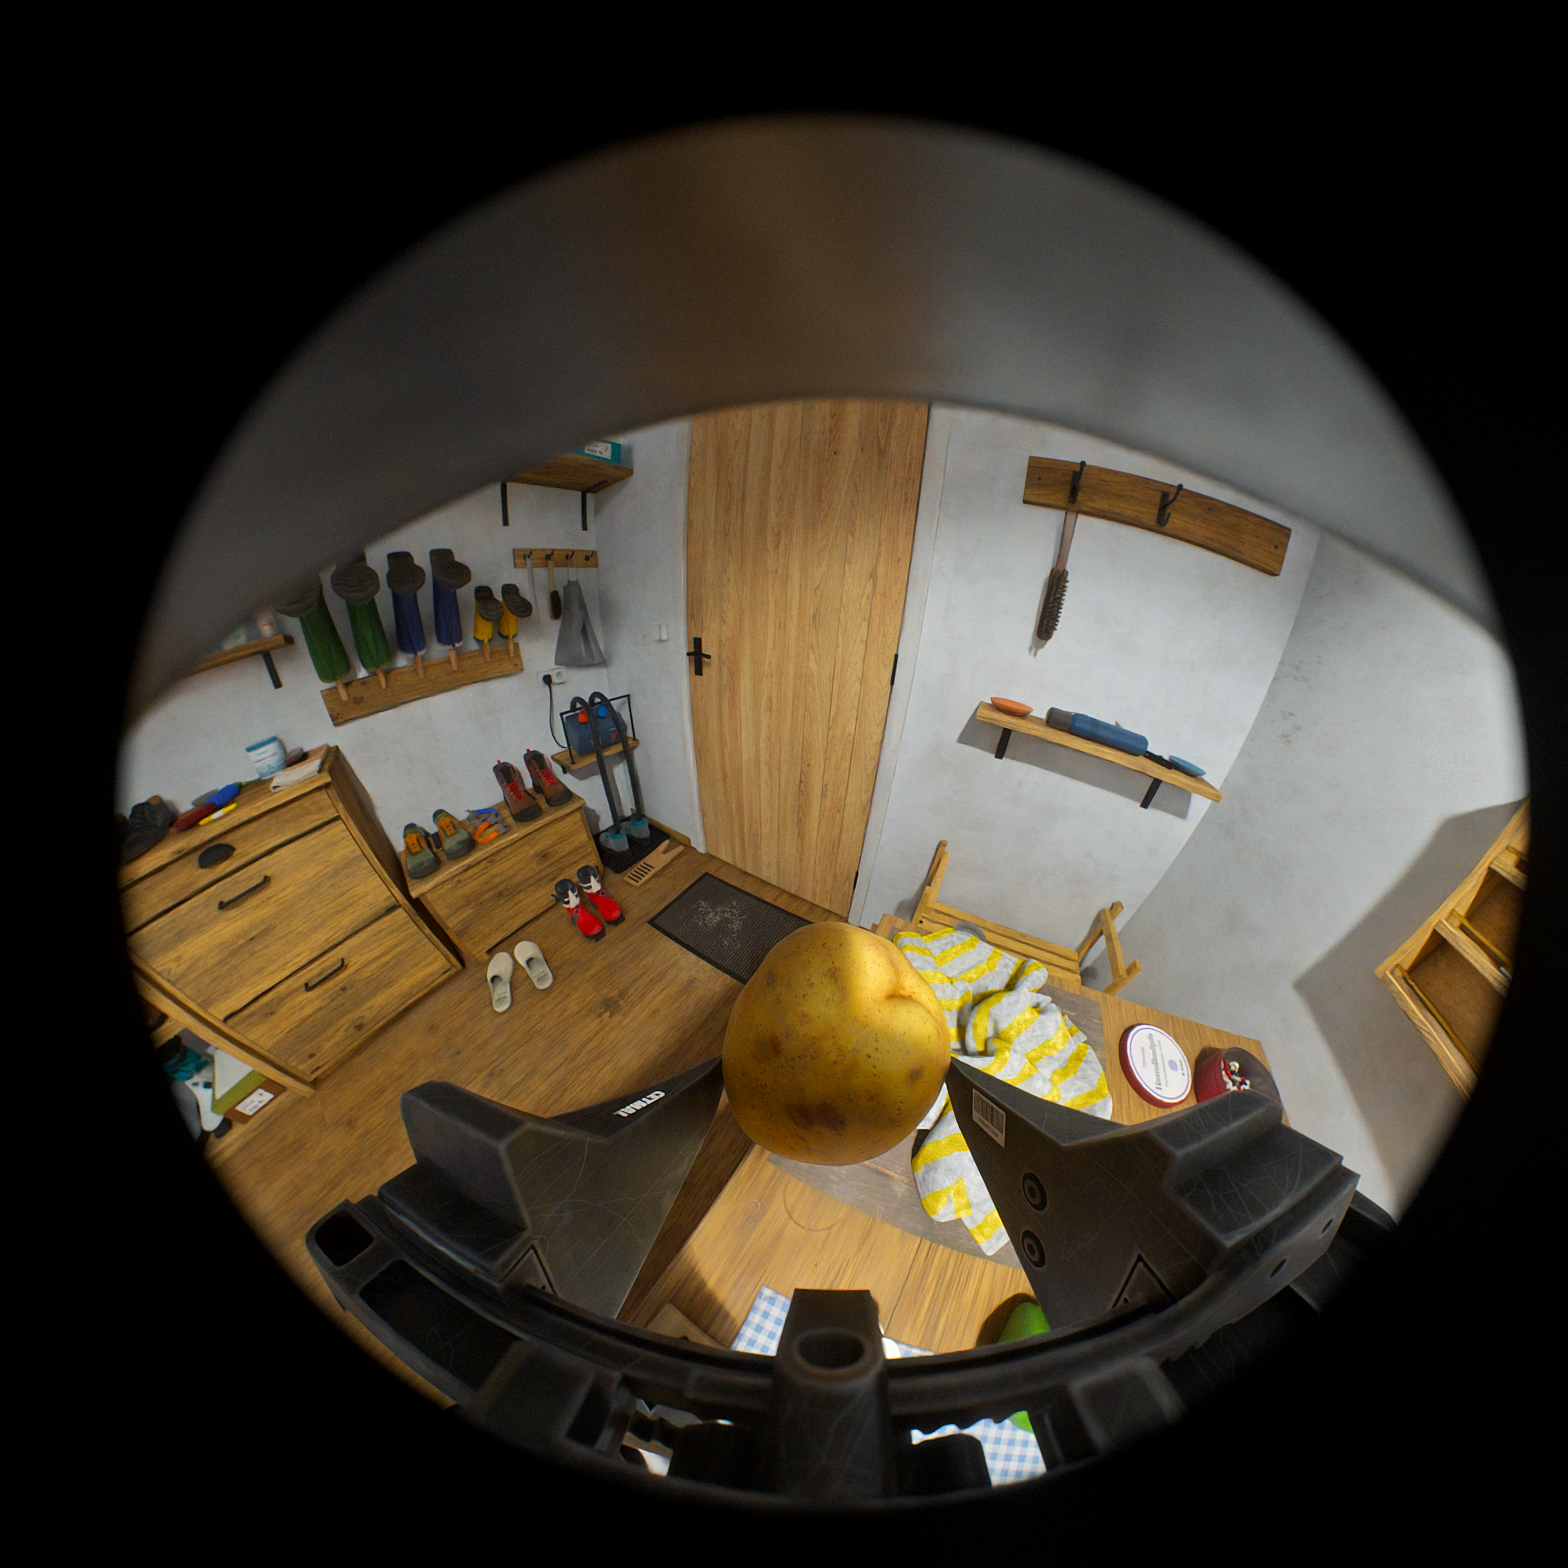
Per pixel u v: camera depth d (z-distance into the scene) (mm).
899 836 1128
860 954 87
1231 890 467
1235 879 463
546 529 938
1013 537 595
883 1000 82
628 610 1237
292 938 356
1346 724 237
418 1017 701
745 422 683
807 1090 66
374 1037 569
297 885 375
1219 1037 300
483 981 905
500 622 900
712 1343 94
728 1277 143
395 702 685
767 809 1369
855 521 734
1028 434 456
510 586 836
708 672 1193
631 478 920
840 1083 66
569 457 687
